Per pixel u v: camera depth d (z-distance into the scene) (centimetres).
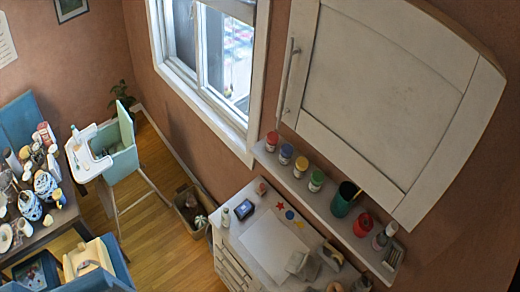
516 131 19.4
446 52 25.9
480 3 22.9
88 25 212.0
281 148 89.0
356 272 83.9
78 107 244.5
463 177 37.7
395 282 67.3
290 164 91.8
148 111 283.0
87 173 143.9
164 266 173.8
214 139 159.4
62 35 196.4
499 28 19.7
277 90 94.7
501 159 24.8
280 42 83.7
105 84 257.5
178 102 188.6
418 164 37.6
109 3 216.7
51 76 205.6
